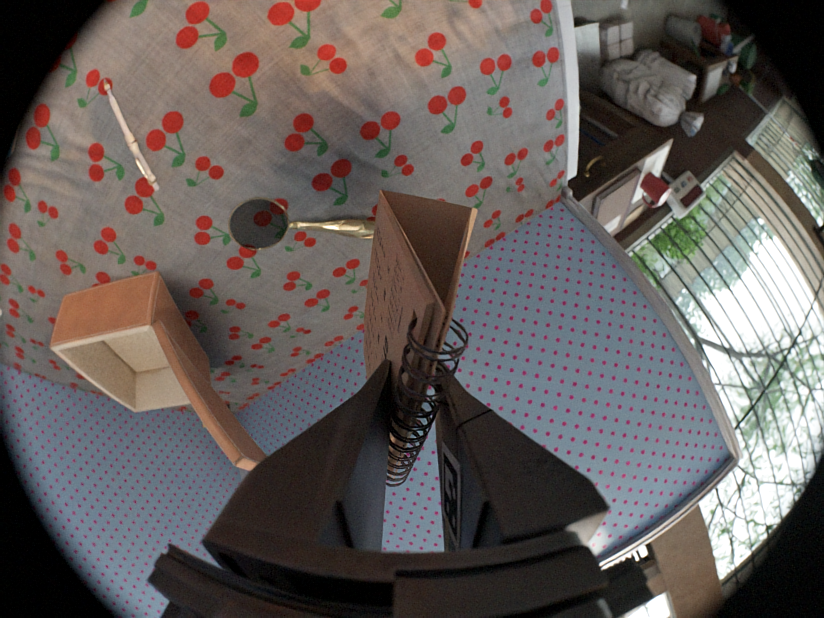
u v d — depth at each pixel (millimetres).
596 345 410
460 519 51
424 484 444
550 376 428
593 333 418
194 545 329
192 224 242
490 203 445
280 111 201
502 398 449
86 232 151
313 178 281
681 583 315
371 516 58
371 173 310
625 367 375
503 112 298
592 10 628
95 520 155
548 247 502
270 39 138
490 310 510
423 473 453
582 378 403
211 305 350
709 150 773
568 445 375
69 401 239
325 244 371
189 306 327
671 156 891
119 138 121
